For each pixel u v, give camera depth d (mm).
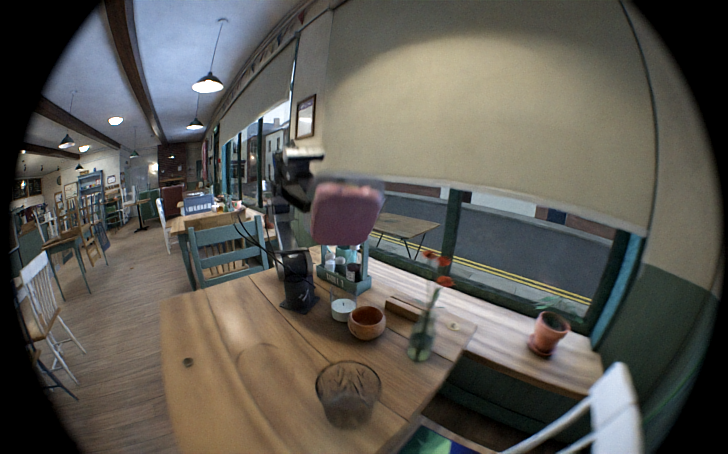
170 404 197
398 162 872
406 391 327
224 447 170
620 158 293
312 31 1062
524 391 633
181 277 1896
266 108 1664
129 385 541
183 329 389
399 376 363
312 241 1500
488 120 580
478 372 798
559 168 459
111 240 2663
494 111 555
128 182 4589
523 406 632
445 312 567
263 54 1570
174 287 1682
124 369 613
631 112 208
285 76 1359
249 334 434
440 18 532
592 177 384
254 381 314
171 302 473
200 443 158
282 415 259
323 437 232
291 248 572
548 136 456
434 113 707
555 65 345
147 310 1232
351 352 423
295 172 427
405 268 1114
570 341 506
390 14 661
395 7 628
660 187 197
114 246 2389
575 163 415
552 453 410
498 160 597
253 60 1829
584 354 425
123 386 504
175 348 325
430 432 434
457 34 524
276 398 289
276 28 1310
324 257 751
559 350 483
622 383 114
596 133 334
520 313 725
